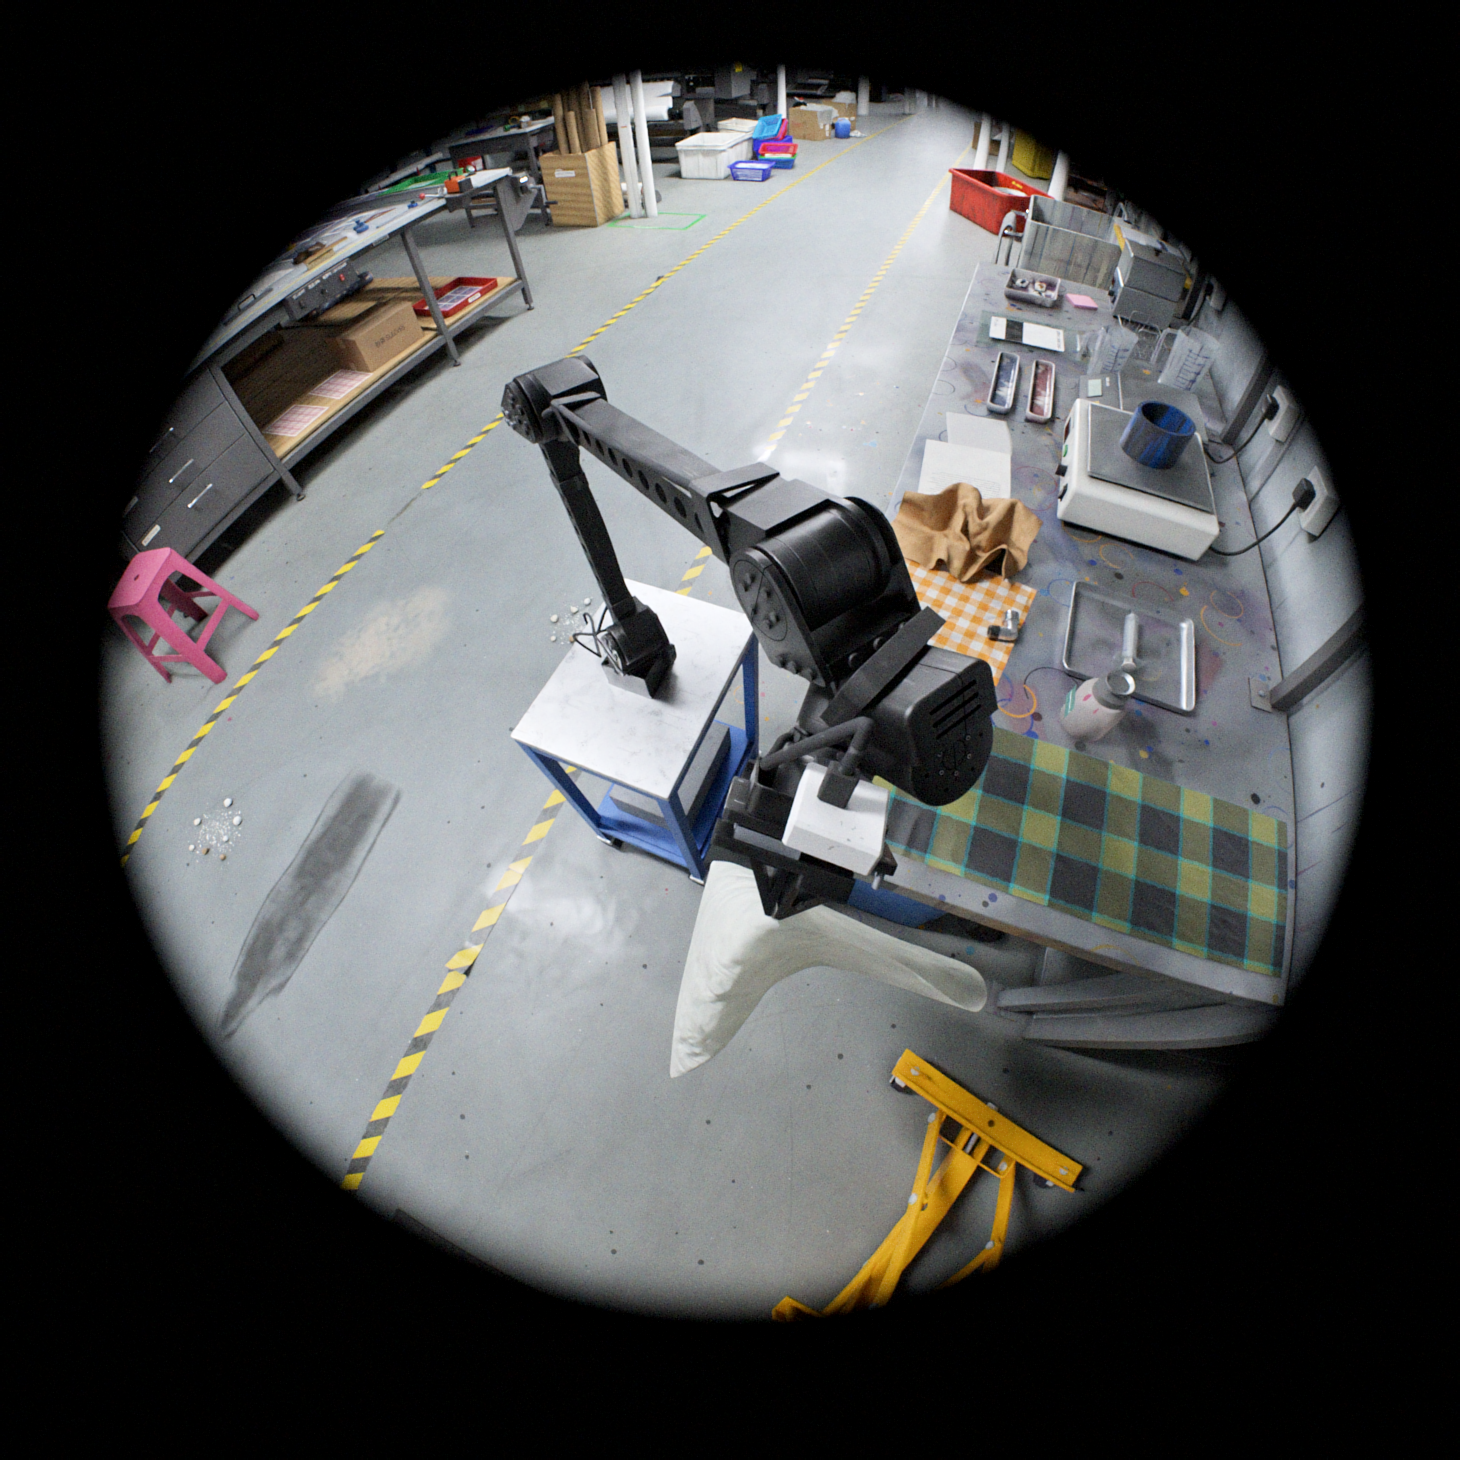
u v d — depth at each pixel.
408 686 1.881
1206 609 0.835
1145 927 0.594
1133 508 0.850
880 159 5.563
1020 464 1.034
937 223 4.179
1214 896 0.604
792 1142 1.174
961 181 4.098
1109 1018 0.941
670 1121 1.206
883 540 0.293
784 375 2.826
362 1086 1.238
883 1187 1.112
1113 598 0.841
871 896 1.283
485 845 1.576
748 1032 1.305
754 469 0.322
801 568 0.267
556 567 2.148
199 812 1.647
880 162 5.468
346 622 2.054
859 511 0.279
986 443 1.070
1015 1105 1.183
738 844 0.319
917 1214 0.873
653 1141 1.184
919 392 2.709
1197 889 0.610
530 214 4.769
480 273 3.936
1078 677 0.770
